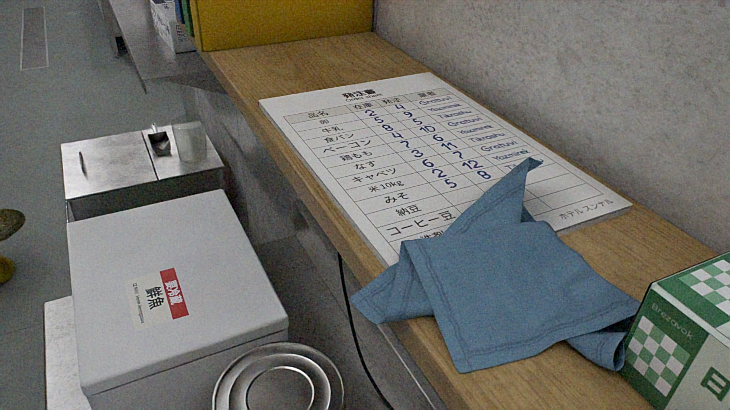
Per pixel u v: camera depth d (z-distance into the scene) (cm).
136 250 95.6
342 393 62.3
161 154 193.8
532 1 49.3
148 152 214.3
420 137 50.0
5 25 495.1
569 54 46.9
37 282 225.3
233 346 82.3
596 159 46.9
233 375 63.7
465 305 32.0
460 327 31.0
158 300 85.7
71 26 499.6
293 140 48.6
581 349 29.7
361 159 46.2
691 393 25.4
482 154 47.7
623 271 36.6
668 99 39.7
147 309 84.1
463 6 58.4
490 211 36.9
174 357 77.5
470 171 45.3
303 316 109.1
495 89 56.8
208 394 85.0
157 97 379.2
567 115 48.7
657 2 38.7
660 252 38.5
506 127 52.3
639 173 43.3
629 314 29.8
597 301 31.1
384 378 97.5
